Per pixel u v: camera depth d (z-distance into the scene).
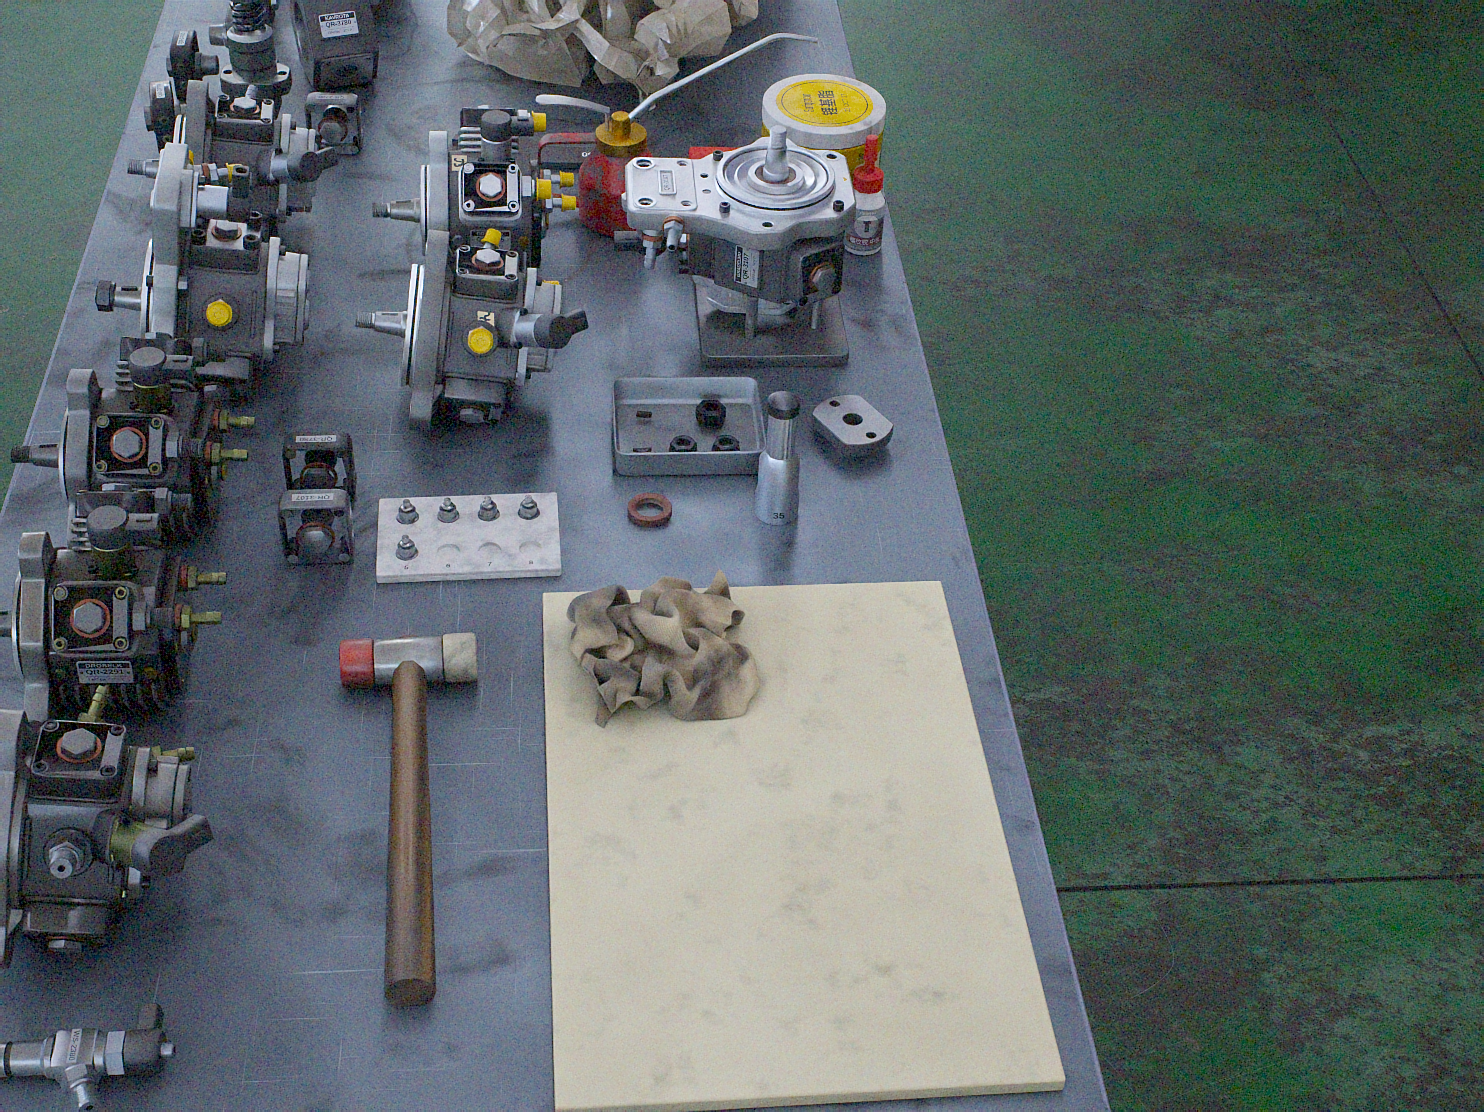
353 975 1.204
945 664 1.415
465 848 1.283
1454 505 2.479
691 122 2.014
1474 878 2.025
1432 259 2.915
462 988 1.200
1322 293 2.833
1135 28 3.445
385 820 1.297
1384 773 2.125
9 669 1.386
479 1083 1.150
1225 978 1.910
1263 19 3.494
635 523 1.535
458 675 1.378
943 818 1.304
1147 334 2.735
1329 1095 1.815
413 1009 1.187
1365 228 2.973
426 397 1.571
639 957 1.209
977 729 1.368
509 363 1.580
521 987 1.202
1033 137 3.138
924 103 3.207
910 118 3.167
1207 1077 1.824
